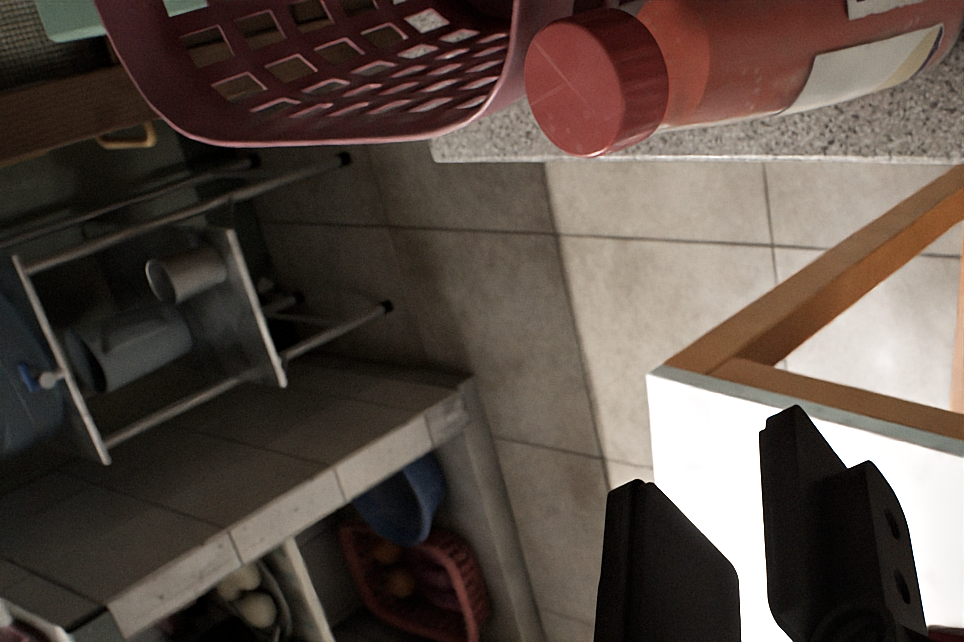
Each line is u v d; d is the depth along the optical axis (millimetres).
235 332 1608
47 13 560
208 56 730
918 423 572
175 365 1772
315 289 2056
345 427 1773
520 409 1888
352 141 332
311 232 1973
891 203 1296
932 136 403
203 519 1544
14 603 1399
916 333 1368
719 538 669
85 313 1799
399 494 2099
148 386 1921
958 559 573
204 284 1510
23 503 1686
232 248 1500
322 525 2302
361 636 2326
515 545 2080
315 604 1733
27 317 1444
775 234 1412
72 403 1499
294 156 1890
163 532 1524
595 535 1947
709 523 667
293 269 2064
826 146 429
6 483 1736
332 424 1793
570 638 2161
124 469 1750
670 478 667
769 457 155
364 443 1704
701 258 1500
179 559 1450
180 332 1668
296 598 1740
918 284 1331
